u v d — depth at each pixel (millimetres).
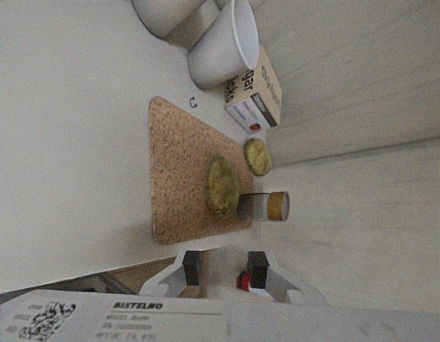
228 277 1504
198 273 105
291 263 1151
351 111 575
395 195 827
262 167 382
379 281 870
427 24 316
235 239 390
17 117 127
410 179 794
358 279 924
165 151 225
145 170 209
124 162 189
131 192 197
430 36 336
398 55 376
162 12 178
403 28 323
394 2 285
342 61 394
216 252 1590
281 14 306
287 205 352
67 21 145
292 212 1140
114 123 179
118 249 190
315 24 321
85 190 162
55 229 147
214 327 53
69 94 149
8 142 124
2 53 120
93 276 852
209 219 306
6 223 126
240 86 301
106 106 172
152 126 208
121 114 183
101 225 175
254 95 287
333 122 643
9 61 122
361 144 824
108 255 182
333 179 988
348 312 54
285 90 489
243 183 396
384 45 356
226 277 1519
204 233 297
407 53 371
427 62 391
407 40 345
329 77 440
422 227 773
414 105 537
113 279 799
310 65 407
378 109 561
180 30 237
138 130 199
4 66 121
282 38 347
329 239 1007
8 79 123
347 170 945
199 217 285
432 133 704
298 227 1118
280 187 1189
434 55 374
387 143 806
